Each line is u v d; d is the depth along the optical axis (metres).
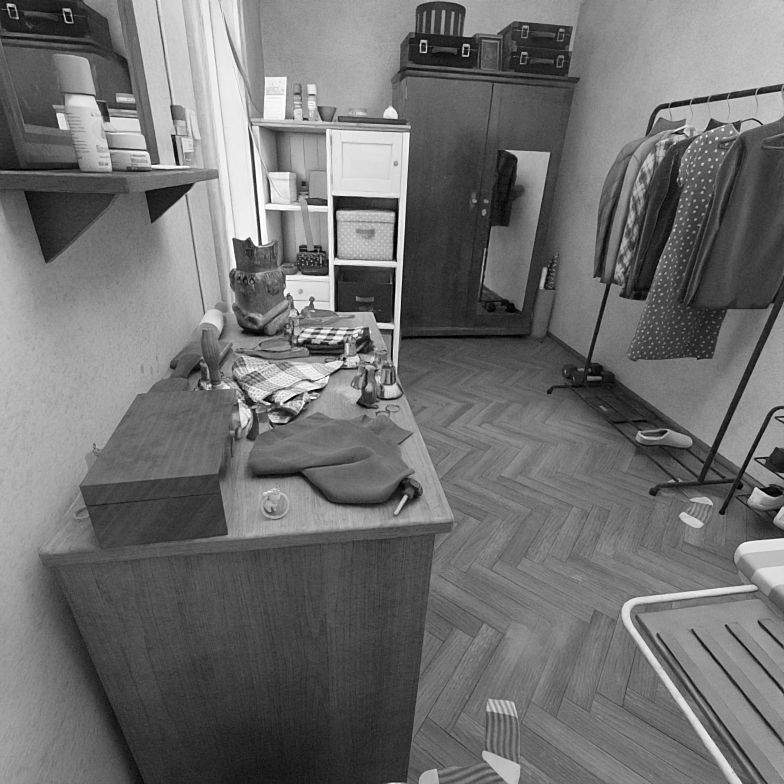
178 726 0.663
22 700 0.473
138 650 0.577
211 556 0.524
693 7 2.328
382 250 2.438
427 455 0.654
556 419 2.584
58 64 0.455
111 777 0.657
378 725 0.745
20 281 0.493
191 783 0.739
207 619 0.570
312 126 2.143
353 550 0.554
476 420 2.538
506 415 2.626
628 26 2.805
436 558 1.629
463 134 3.029
